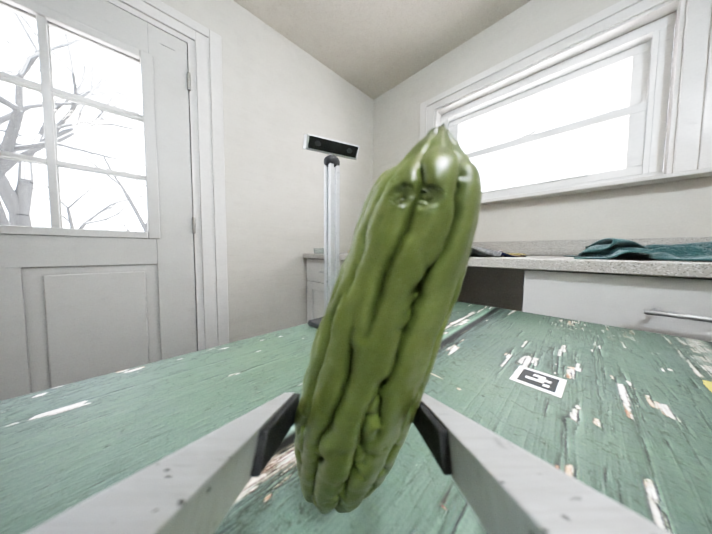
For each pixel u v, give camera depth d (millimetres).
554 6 958
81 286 753
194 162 948
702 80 711
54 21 694
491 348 307
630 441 157
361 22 1115
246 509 115
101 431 163
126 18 795
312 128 1334
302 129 1289
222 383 223
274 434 56
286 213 1244
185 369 249
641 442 156
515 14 1055
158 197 872
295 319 1313
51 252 707
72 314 742
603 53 905
